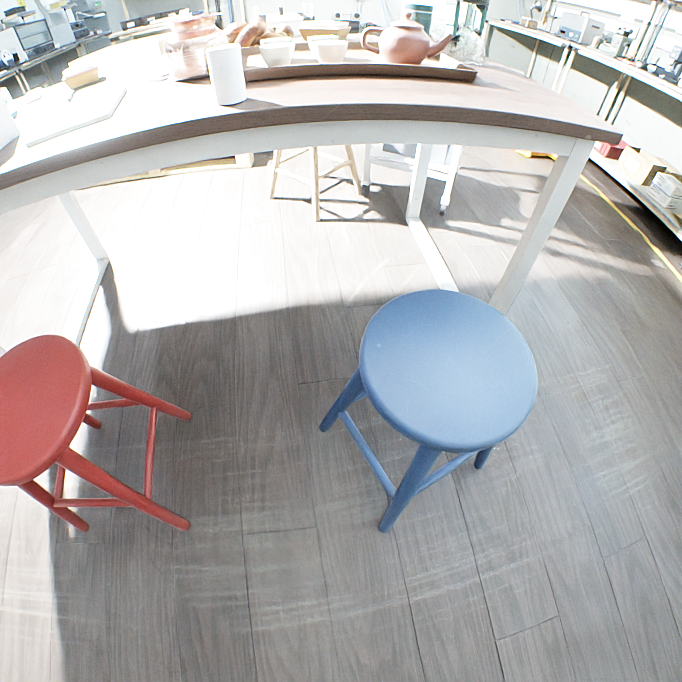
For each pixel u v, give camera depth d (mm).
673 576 614
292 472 839
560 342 1073
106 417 907
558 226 1486
